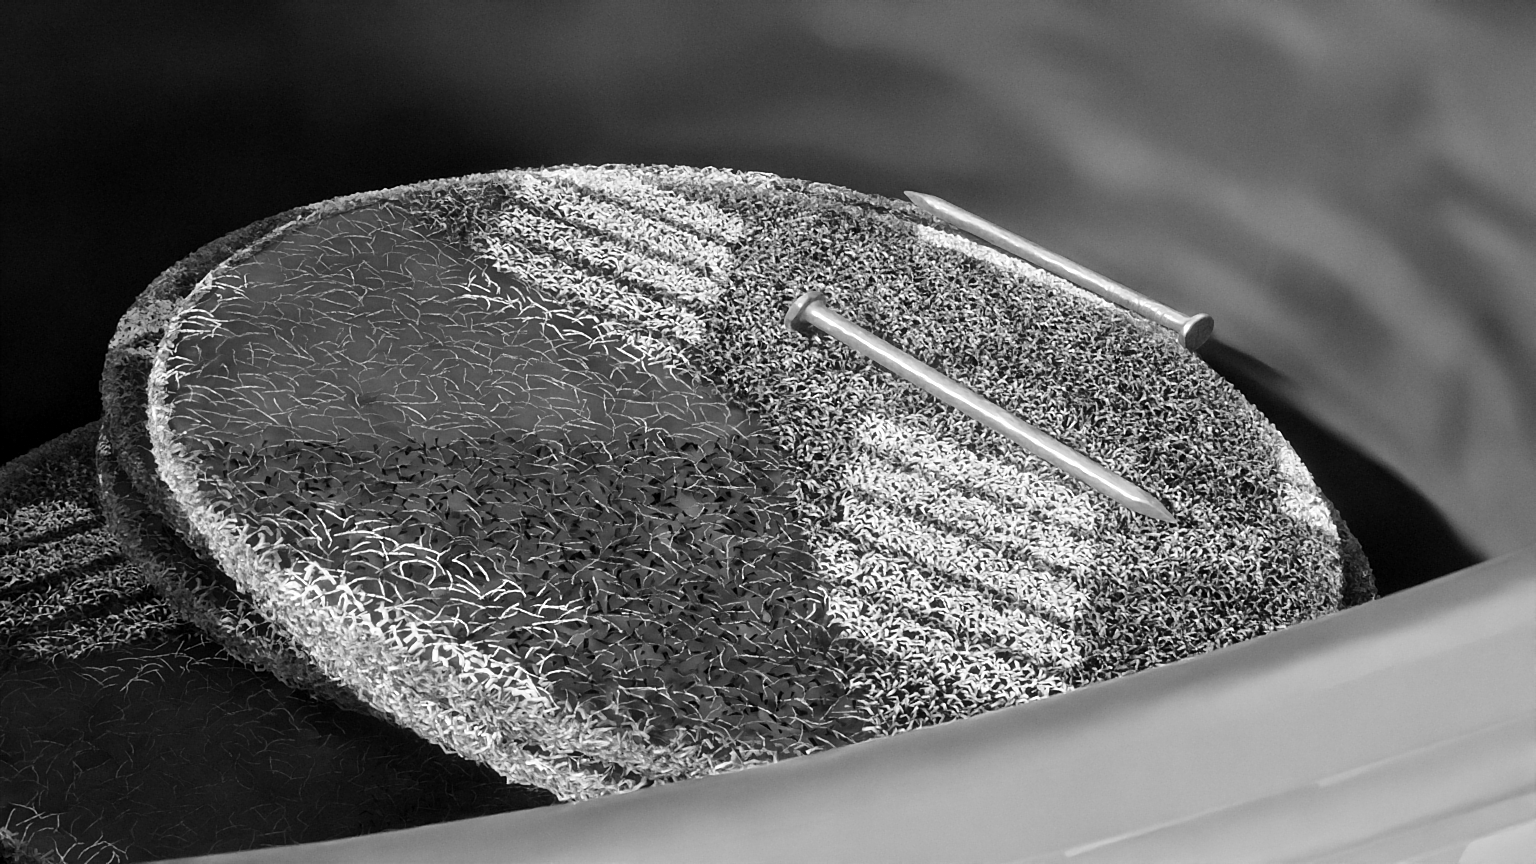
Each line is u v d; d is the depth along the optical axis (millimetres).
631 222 335
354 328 303
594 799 96
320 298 304
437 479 281
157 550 316
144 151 381
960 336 329
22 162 372
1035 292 344
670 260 329
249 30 376
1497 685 89
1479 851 124
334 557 266
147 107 377
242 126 385
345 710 315
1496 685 89
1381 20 333
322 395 290
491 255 321
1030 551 292
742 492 292
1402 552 368
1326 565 302
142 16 368
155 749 307
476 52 386
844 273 336
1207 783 87
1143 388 329
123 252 389
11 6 358
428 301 311
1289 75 349
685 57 388
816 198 352
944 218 385
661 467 292
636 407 302
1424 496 360
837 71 385
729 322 322
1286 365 375
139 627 327
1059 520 301
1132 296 367
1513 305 331
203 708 314
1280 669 93
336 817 298
